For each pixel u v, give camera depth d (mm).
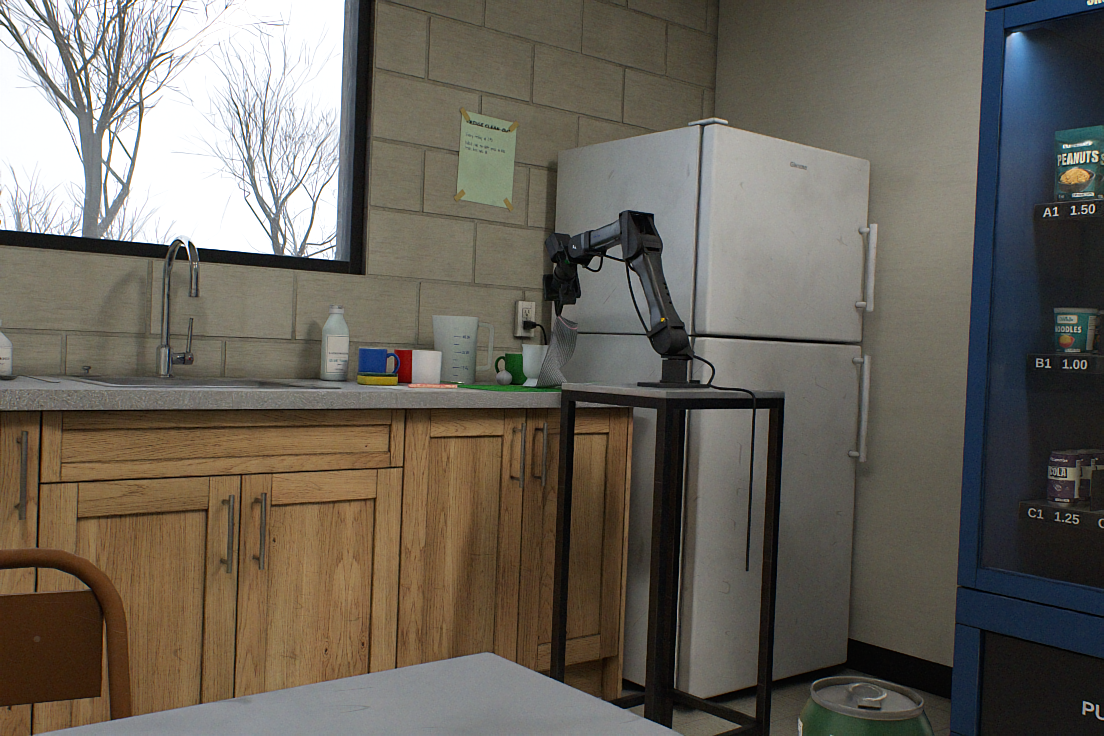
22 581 2060
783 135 3806
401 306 3237
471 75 3361
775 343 3176
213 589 2301
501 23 3426
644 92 3832
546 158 3564
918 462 3366
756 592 3168
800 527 3287
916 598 3363
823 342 3427
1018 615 2232
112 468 2158
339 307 2979
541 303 3577
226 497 2311
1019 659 2241
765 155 3109
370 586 2554
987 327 2297
